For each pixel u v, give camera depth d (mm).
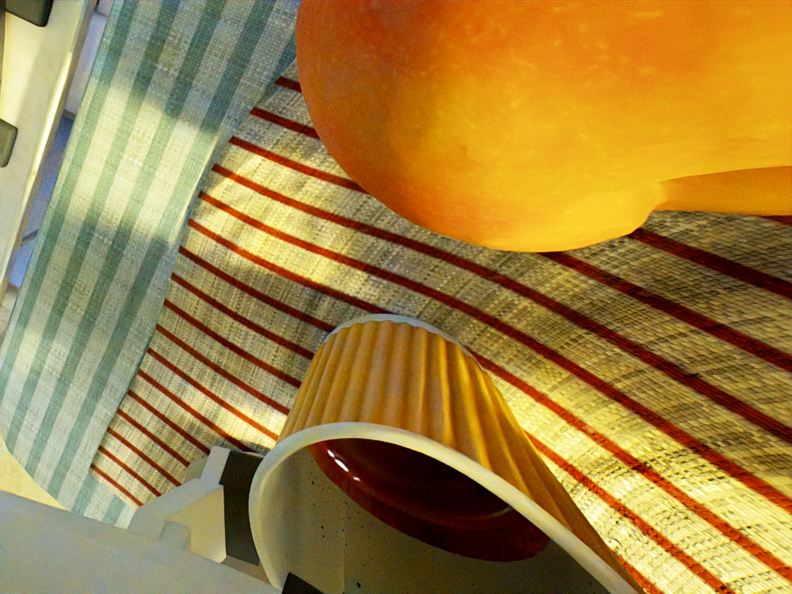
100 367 215
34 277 222
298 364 175
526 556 133
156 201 187
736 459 139
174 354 196
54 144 996
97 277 206
